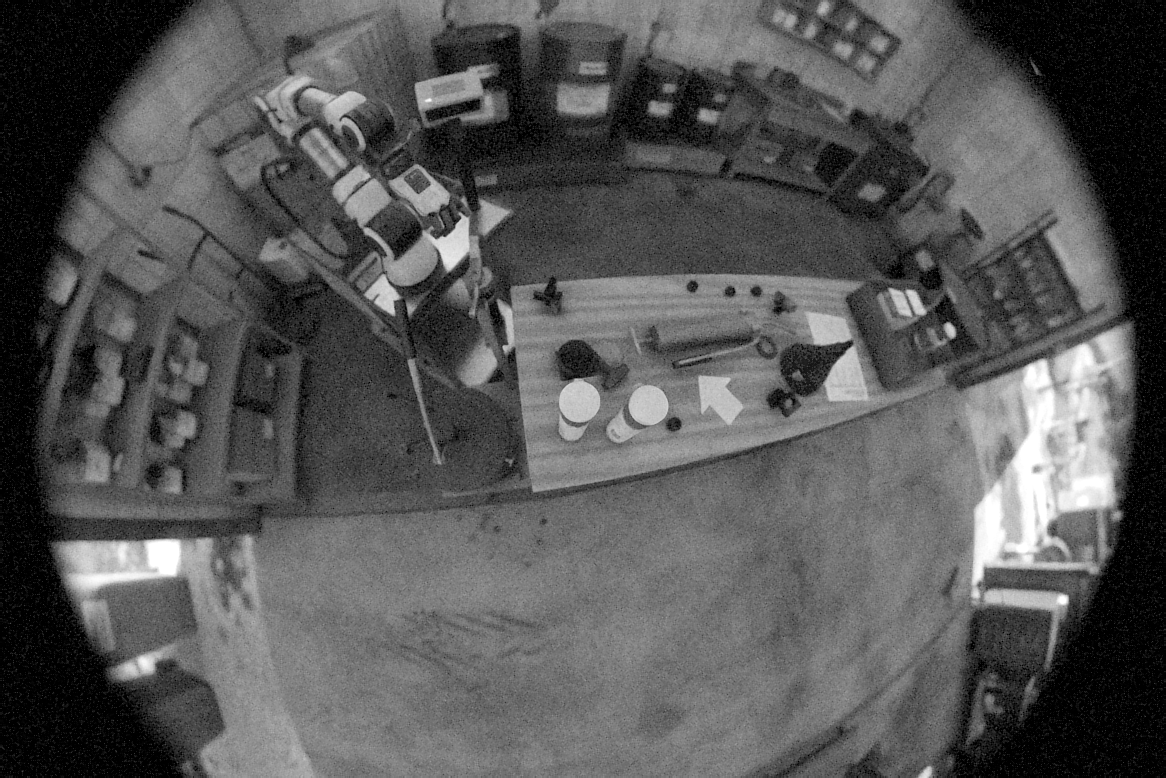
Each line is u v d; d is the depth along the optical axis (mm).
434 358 1118
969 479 1749
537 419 658
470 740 1011
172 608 744
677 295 789
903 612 1351
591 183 2163
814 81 1682
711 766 1016
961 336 888
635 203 2132
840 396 754
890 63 1236
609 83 1477
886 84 1462
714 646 1287
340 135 327
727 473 1584
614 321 745
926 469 1723
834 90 1717
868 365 805
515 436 1252
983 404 2080
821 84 1694
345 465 1398
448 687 1109
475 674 1153
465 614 1253
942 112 1305
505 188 2073
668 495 1524
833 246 2325
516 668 1188
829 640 1299
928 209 1973
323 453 1399
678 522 1486
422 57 1379
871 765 878
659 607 1345
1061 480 1448
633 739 1085
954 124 1250
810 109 1627
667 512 1498
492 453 870
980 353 860
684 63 1707
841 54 1276
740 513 1523
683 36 1476
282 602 1098
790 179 2342
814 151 2497
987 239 1409
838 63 1437
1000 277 1378
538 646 1238
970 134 1140
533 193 2073
